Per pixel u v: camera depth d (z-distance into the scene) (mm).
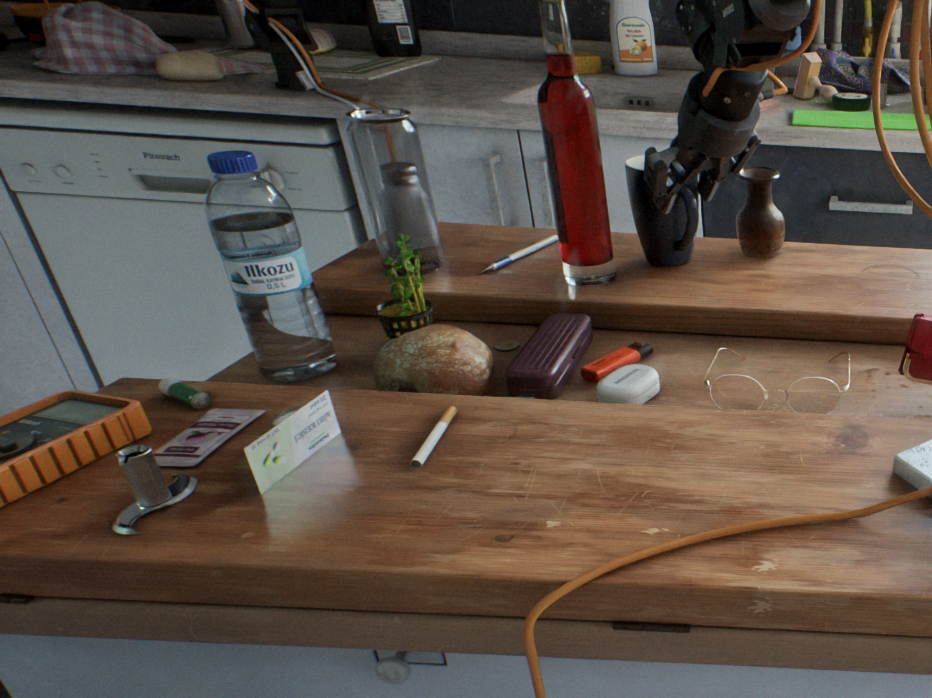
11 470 592
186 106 1523
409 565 560
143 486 587
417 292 955
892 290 1031
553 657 623
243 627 576
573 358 871
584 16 2000
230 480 631
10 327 1758
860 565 582
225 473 638
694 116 865
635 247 1117
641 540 594
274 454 627
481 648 583
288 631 578
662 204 977
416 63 1879
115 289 1710
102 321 1744
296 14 1539
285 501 613
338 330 938
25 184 1608
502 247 1090
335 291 956
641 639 577
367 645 583
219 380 830
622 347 938
